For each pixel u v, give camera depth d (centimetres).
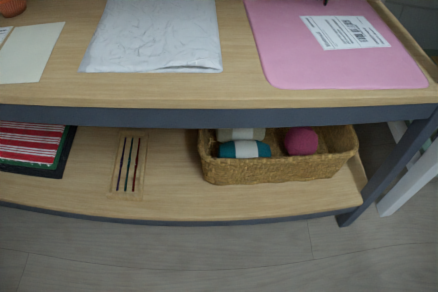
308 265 64.8
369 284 59.6
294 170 63.9
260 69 41.5
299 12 53.5
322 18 52.2
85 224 73.5
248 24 50.1
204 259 67.8
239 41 46.4
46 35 47.6
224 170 62.7
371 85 39.0
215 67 40.5
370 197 59.7
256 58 43.3
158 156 73.1
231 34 47.8
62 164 67.0
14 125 67.0
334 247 67.8
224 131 70.6
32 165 62.7
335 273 62.3
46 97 37.1
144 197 64.6
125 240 71.0
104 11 52.6
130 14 51.9
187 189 66.5
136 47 44.7
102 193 64.7
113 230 72.9
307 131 67.6
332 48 45.2
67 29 48.9
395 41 48.4
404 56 44.9
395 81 39.8
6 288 58.2
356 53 44.8
